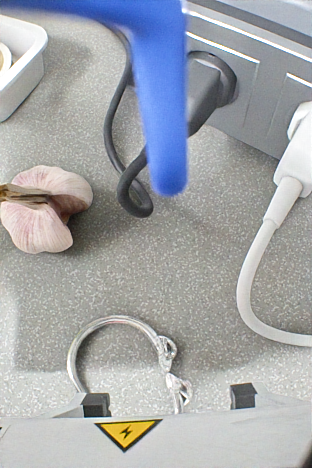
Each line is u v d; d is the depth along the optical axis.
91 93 0.308
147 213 0.225
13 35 0.301
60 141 0.288
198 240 0.251
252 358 0.219
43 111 0.302
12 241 0.255
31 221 0.222
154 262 0.246
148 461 0.090
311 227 0.253
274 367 0.216
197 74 0.207
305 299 0.233
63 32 0.343
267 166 0.274
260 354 0.220
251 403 0.149
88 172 0.276
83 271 0.245
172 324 0.229
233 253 0.247
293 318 0.228
